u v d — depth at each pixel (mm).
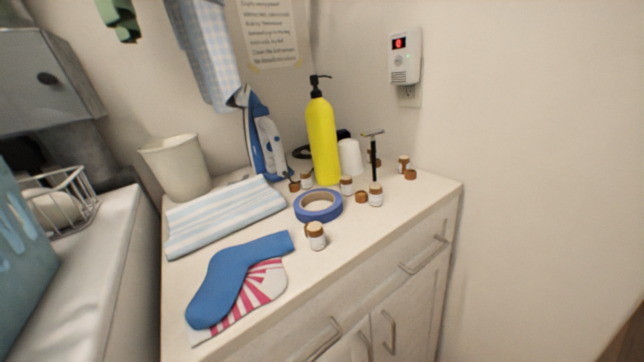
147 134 666
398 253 465
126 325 284
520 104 406
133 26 377
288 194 602
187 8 393
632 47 292
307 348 391
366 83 691
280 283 344
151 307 372
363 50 656
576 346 471
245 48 739
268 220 508
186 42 518
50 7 503
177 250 431
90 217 461
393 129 668
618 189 346
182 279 389
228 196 583
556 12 334
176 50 645
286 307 326
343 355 484
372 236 415
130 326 291
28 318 257
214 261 386
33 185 571
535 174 424
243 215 489
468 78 459
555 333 496
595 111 337
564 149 379
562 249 431
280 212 530
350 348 487
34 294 271
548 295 480
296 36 817
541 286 485
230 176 772
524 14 362
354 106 773
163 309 341
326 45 781
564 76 350
